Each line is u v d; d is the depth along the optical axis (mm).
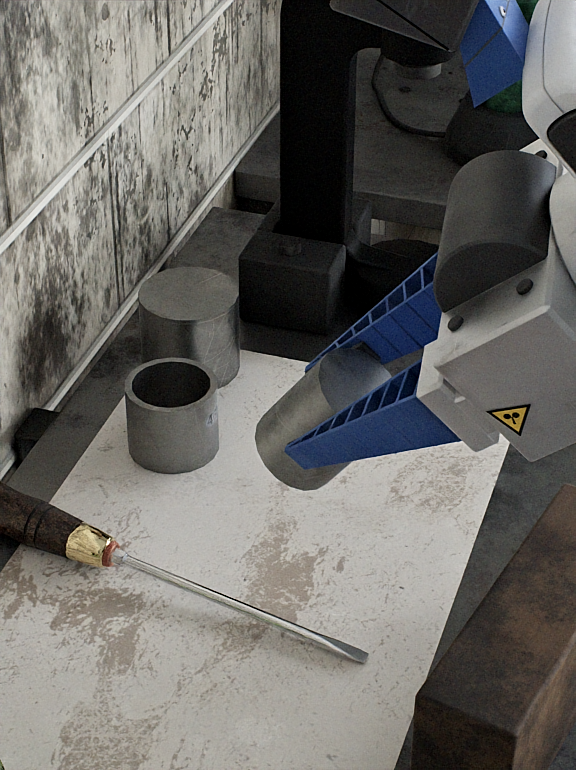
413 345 642
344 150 1012
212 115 1228
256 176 1294
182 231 1212
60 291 1013
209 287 992
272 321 1055
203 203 1246
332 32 968
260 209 1317
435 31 492
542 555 764
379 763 757
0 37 870
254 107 1325
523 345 532
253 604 844
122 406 984
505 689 694
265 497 915
